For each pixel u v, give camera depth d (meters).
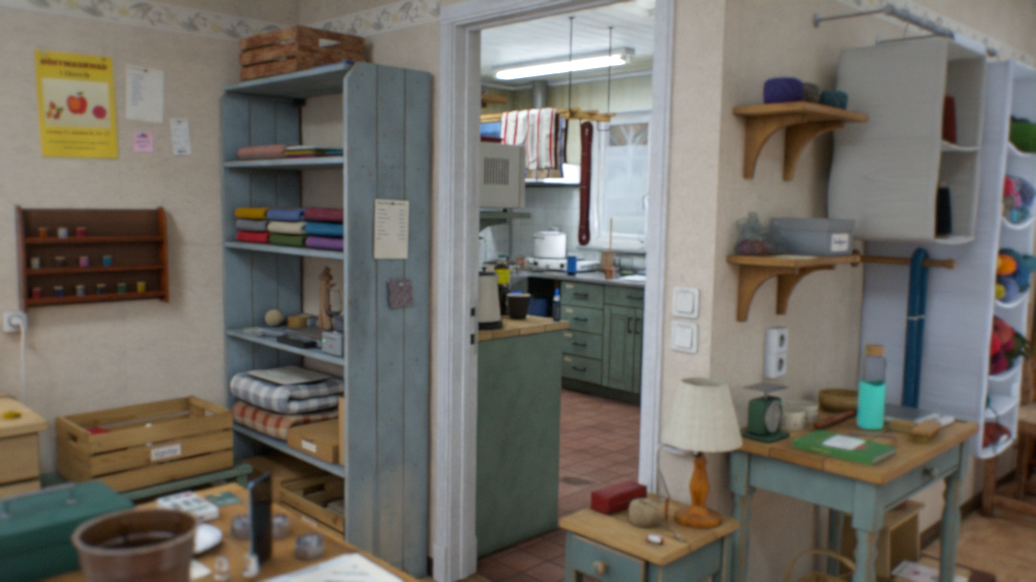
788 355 2.556
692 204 2.259
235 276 3.470
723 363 2.299
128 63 3.139
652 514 2.098
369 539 2.960
